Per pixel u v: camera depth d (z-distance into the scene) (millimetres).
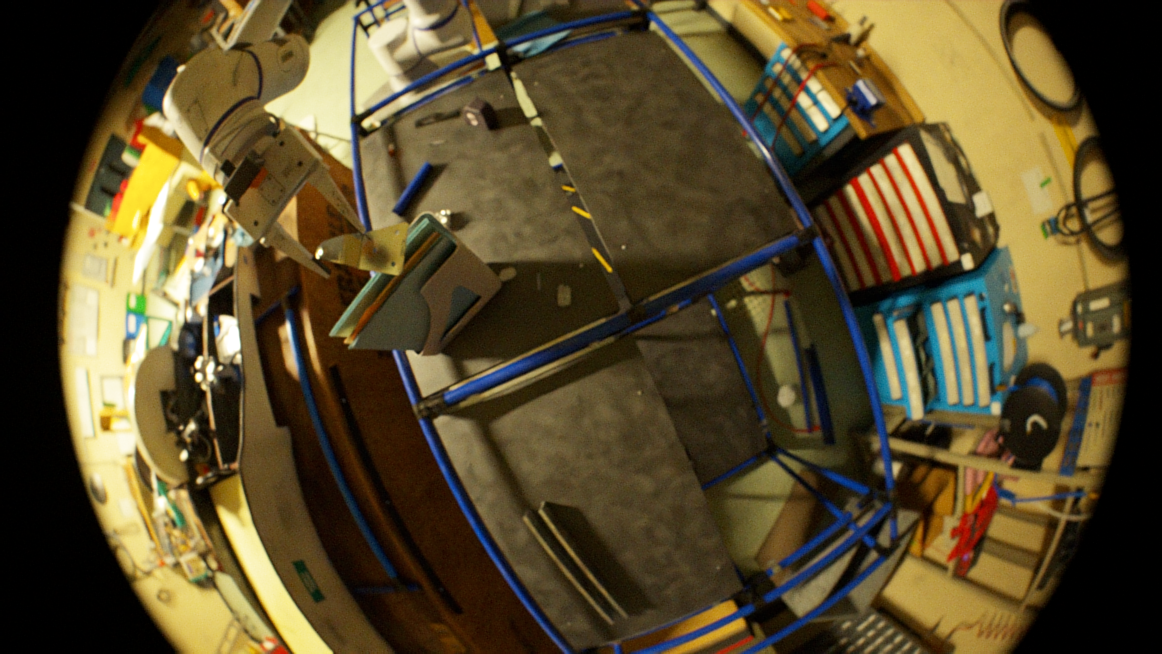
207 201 1761
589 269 764
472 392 655
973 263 708
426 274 479
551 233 774
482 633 799
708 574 677
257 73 168
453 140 805
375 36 697
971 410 796
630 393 734
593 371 738
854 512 700
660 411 729
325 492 766
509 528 691
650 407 730
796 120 1389
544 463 713
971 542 576
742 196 792
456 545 1044
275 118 201
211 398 501
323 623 440
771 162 729
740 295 1678
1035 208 438
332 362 862
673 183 793
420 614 719
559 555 662
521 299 755
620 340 747
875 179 1104
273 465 583
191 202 1770
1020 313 619
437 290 504
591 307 755
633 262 767
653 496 706
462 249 485
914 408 1048
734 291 1680
